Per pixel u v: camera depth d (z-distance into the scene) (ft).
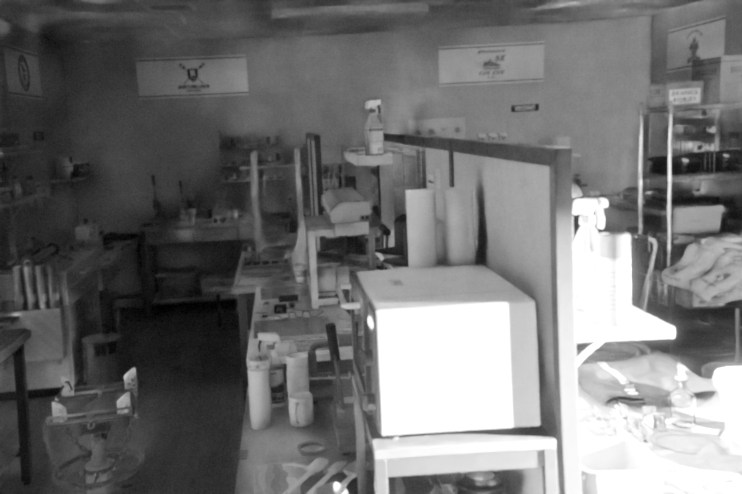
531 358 5.871
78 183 27.114
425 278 6.781
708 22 24.996
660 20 27.860
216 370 20.369
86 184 27.690
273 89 27.762
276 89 27.769
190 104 27.621
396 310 5.760
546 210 5.958
